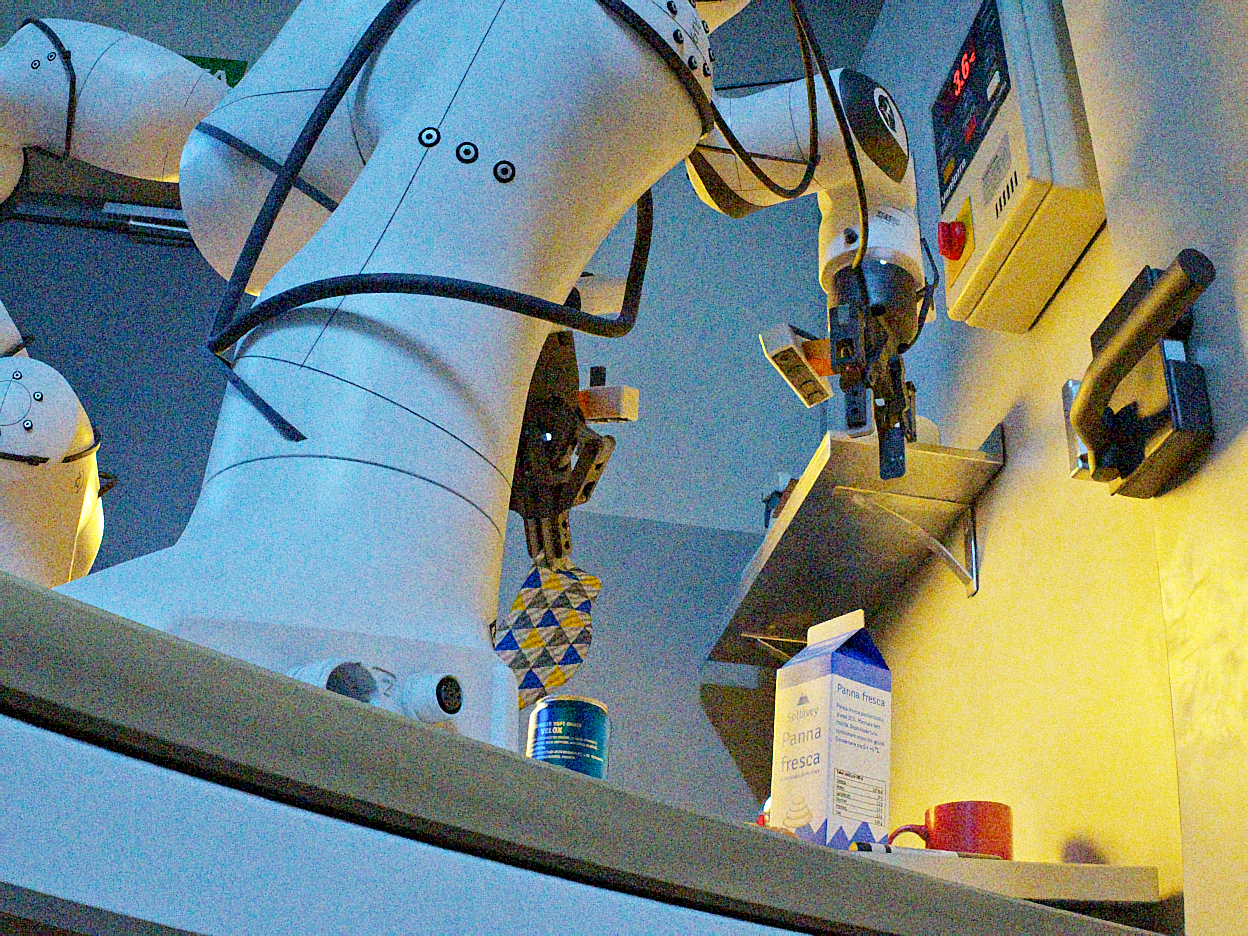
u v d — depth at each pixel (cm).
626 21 47.3
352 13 55.5
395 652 38.0
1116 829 103.8
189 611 32.9
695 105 50.3
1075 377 125.4
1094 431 85.7
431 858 18.5
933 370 169.5
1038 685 124.4
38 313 239.0
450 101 47.3
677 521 215.3
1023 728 126.3
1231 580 77.4
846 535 158.3
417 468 42.9
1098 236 123.2
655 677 202.3
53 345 236.3
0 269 242.3
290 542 39.1
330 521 40.4
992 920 27.3
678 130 50.1
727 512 217.4
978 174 132.4
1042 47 126.4
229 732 16.9
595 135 48.2
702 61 50.2
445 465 43.7
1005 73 126.6
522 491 100.0
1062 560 123.2
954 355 162.0
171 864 15.8
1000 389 145.1
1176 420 81.7
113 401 232.8
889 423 110.8
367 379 43.6
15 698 15.1
